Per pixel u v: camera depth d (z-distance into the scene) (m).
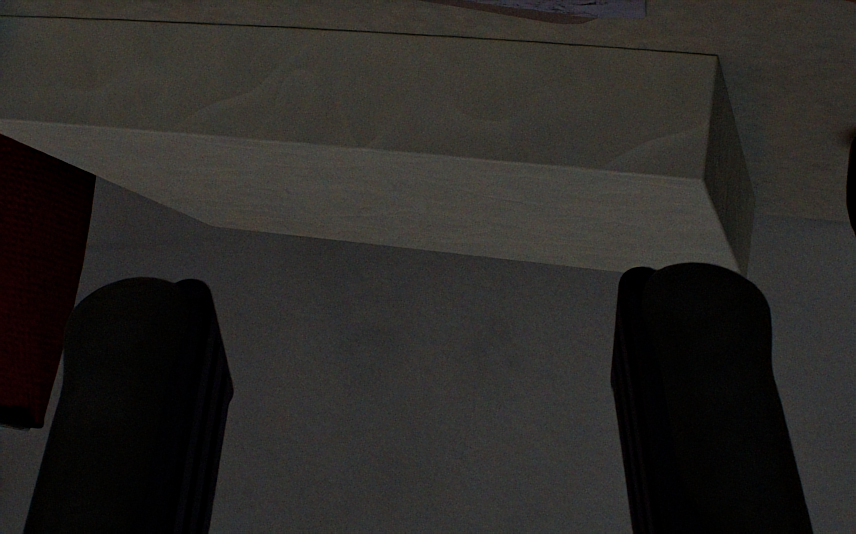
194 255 0.558
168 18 0.343
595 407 0.490
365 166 0.343
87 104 0.349
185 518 0.112
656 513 0.105
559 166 0.309
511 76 0.316
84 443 0.110
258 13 0.327
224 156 0.360
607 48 0.310
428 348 0.516
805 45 0.285
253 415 0.536
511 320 0.507
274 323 0.540
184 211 0.481
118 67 0.348
